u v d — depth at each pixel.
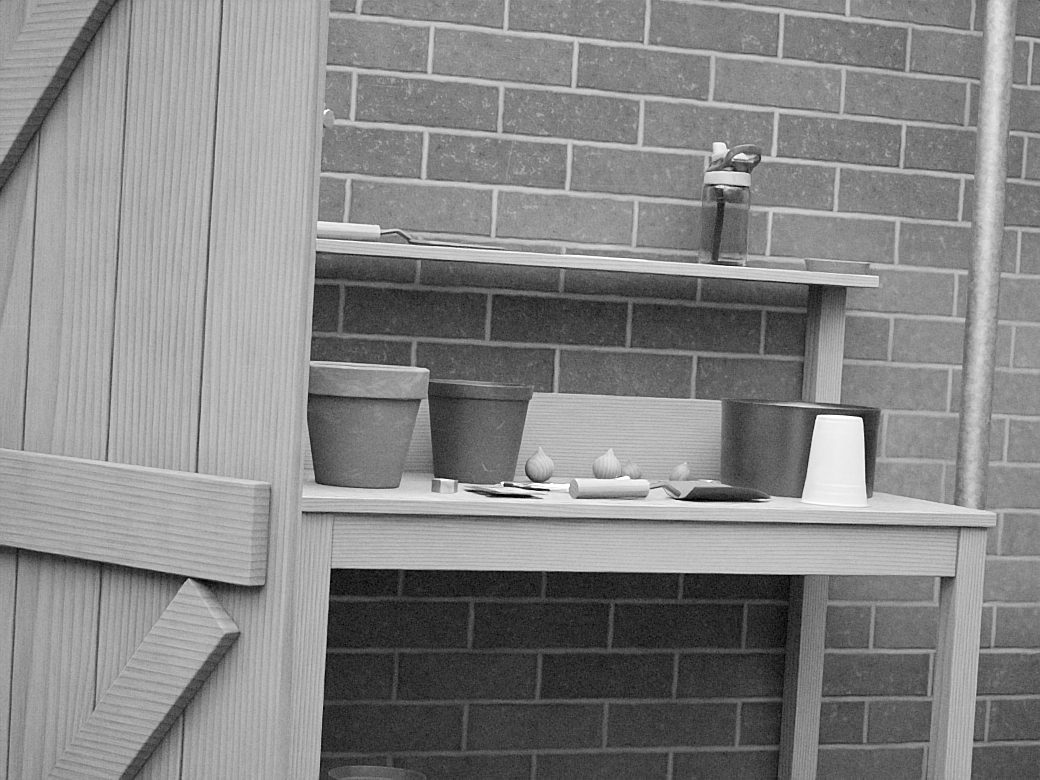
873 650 3.942
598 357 3.732
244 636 1.958
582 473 3.664
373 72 3.573
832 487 3.508
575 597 3.739
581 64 3.695
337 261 3.567
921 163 3.927
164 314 2.019
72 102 2.092
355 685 3.613
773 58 3.817
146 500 2.001
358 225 3.488
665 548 3.258
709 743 3.839
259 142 1.953
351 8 3.555
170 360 2.014
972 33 3.950
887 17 3.889
